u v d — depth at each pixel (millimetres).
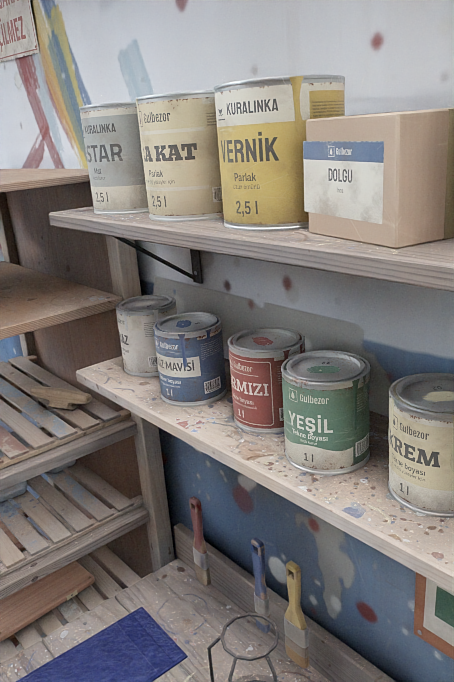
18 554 1301
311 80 653
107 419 1355
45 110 1464
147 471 1402
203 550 1214
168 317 1005
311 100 659
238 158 694
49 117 1458
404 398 654
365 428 753
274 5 849
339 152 596
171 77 1065
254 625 1223
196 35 987
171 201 828
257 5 872
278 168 678
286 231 694
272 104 655
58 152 1471
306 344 985
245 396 857
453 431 621
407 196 547
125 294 1261
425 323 800
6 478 1194
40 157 1555
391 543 627
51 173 1246
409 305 812
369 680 998
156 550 1483
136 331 1070
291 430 760
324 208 637
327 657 1072
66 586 1498
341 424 727
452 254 522
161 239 802
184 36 1010
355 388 719
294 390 733
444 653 925
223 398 985
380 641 1045
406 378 710
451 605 887
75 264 1454
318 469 751
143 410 978
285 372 750
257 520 1239
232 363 861
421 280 513
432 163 551
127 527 1421
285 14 838
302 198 689
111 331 1403
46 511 1445
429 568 595
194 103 778
